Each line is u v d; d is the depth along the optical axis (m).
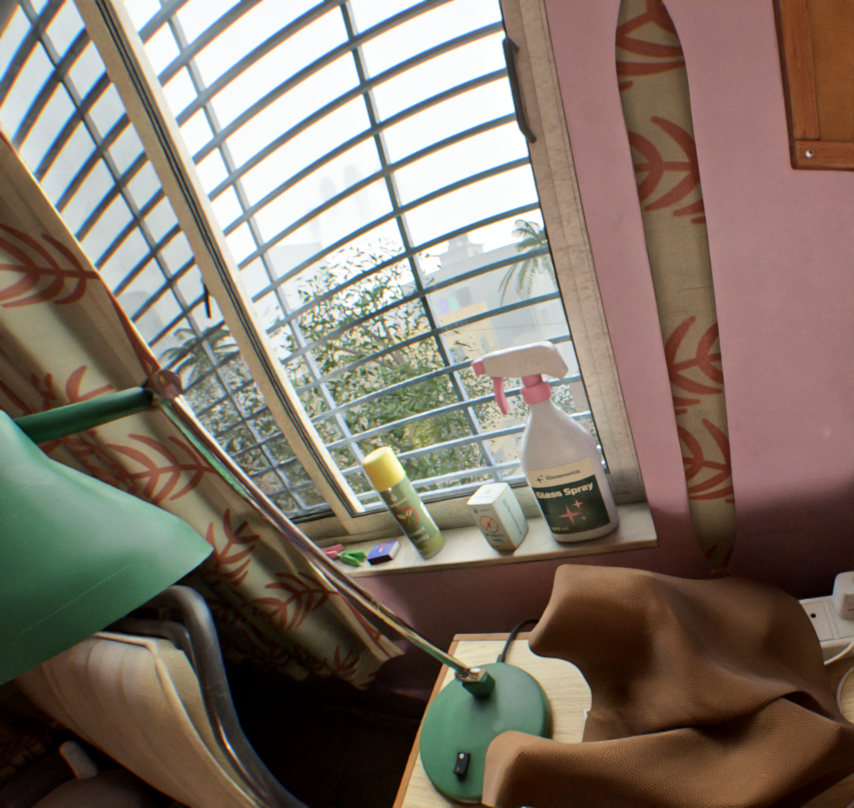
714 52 0.168
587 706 0.340
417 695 0.753
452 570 0.473
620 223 0.249
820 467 0.400
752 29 0.156
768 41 0.162
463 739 0.288
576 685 0.361
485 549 0.480
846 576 0.332
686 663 0.259
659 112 0.175
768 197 0.240
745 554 0.475
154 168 0.152
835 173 0.226
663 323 0.269
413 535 0.454
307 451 0.432
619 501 0.521
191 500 0.251
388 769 0.808
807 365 0.330
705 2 0.143
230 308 0.281
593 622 0.293
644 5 0.127
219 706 0.175
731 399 0.349
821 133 0.200
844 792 0.243
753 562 0.485
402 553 0.498
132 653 0.146
